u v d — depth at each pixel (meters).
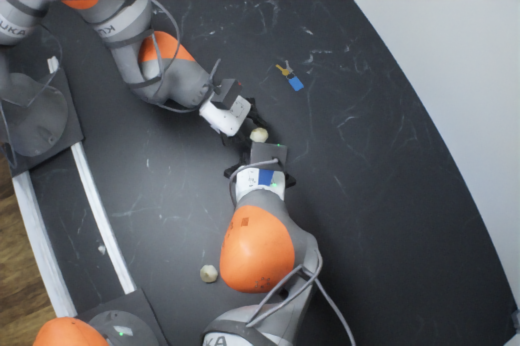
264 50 1.265
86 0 0.664
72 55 1.267
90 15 0.713
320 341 1.058
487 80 0.874
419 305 1.078
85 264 1.105
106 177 1.166
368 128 1.204
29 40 1.288
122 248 1.117
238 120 1.000
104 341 0.673
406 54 1.186
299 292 0.529
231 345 0.499
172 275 1.101
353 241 1.124
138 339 0.946
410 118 1.214
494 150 0.961
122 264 1.077
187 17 1.297
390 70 1.253
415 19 1.049
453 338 1.050
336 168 1.174
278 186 0.818
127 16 0.747
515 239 0.991
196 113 1.213
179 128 1.201
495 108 0.889
